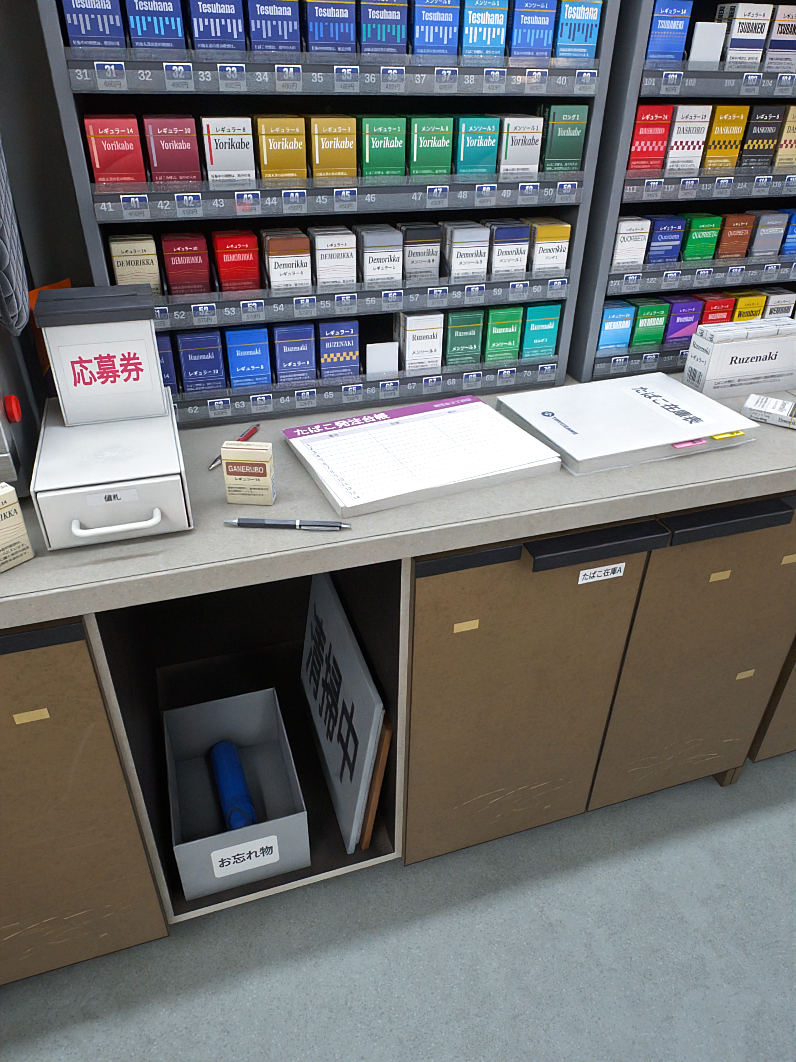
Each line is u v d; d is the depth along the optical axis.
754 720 1.351
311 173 0.929
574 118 0.986
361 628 1.212
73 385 0.834
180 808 1.302
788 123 1.089
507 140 0.974
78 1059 1.067
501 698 1.087
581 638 1.074
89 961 1.181
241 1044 1.087
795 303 1.347
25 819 0.916
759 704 1.328
